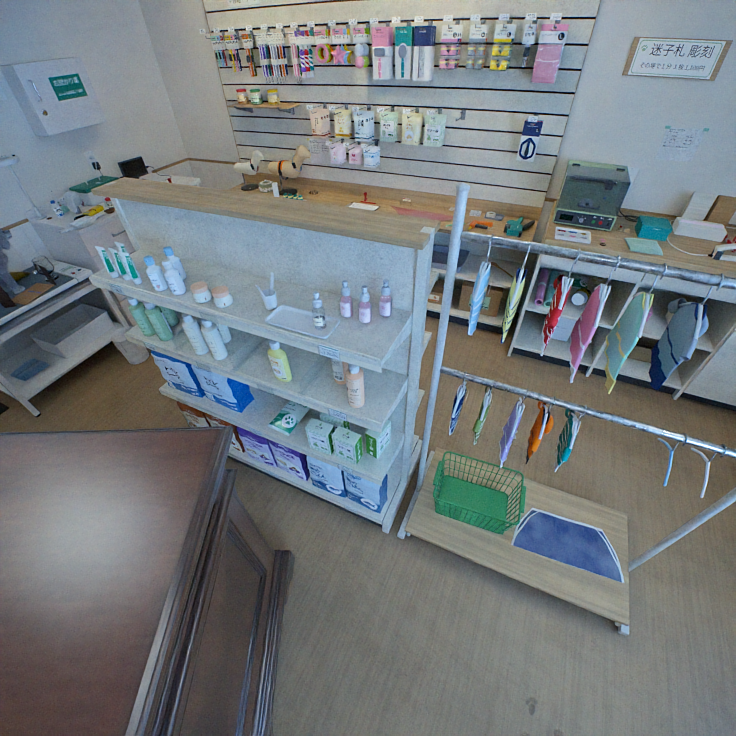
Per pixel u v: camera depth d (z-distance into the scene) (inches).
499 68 70.14
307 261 42.59
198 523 28.21
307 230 39.67
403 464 62.90
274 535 64.34
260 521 66.24
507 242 31.53
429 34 71.95
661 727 44.46
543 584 53.93
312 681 49.49
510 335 102.64
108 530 27.54
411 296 39.54
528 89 74.67
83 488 30.16
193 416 69.54
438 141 84.33
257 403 62.45
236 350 52.72
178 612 24.15
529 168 84.08
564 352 91.10
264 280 46.83
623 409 82.40
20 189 86.19
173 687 25.55
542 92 74.47
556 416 81.59
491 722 45.80
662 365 31.34
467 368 93.53
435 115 82.45
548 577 54.60
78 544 26.79
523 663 50.17
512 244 31.42
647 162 74.60
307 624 54.47
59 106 83.84
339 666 50.65
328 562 60.87
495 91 77.28
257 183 118.48
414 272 37.41
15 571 25.39
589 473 71.17
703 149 69.37
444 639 52.61
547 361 94.26
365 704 47.57
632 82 67.70
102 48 92.57
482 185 90.89
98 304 103.28
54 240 90.32
